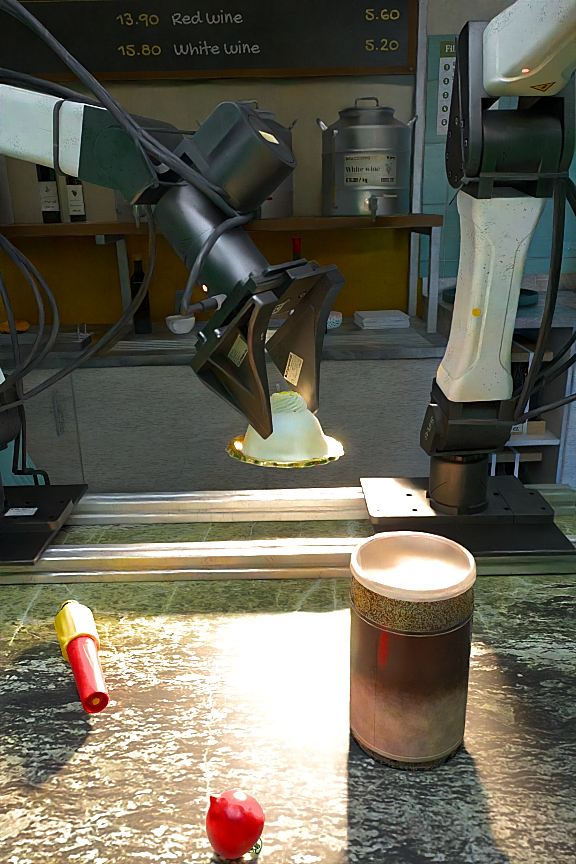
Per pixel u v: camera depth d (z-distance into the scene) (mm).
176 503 827
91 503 828
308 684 553
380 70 2298
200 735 502
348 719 514
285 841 418
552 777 459
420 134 2355
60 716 525
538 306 2206
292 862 404
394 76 2332
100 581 707
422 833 421
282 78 2326
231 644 605
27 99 567
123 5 2221
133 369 2032
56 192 2214
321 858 406
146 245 2491
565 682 548
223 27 2247
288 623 633
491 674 559
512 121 558
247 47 2267
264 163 513
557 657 578
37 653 599
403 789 452
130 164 535
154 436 2100
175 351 2056
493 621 629
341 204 2149
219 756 483
